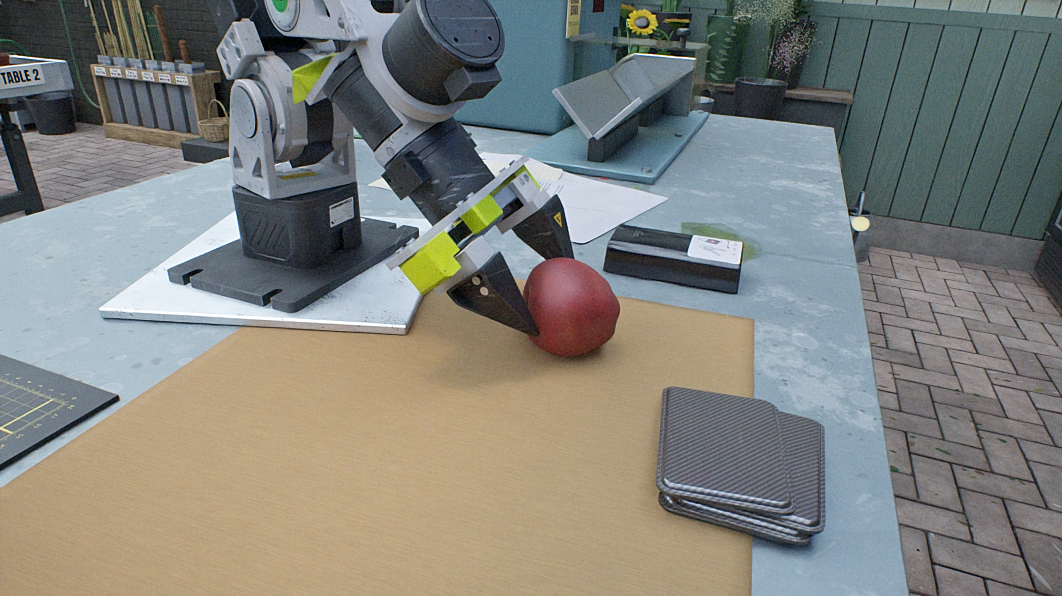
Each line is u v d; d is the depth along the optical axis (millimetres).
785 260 631
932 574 1416
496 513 316
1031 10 2651
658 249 565
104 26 4468
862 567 296
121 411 374
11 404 369
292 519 306
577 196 780
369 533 301
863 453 370
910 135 3005
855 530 316
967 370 2212
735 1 2900
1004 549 1490
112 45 4368
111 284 520
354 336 463
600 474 345
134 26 4251
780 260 630
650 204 768
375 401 394
